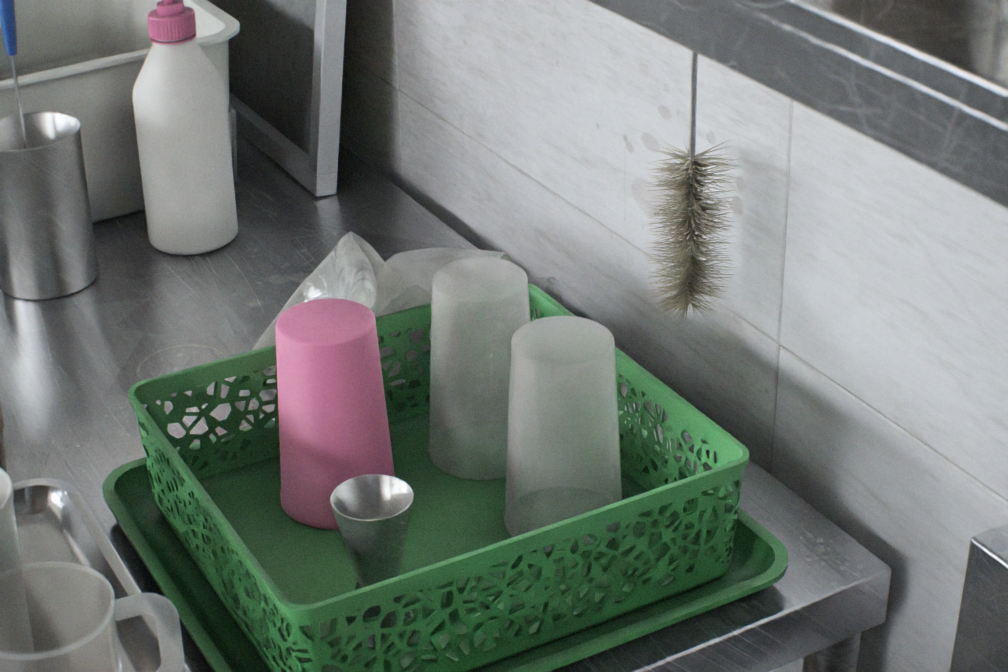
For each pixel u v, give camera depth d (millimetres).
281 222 1465
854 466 1055
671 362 1223
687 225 1047
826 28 505
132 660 942
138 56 1410
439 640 950
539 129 1310
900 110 485
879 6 507
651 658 942
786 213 1055
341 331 1006
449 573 881
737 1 542
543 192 1331
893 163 948
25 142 1331
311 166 1505
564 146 1282
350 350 1001
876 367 1010
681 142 1139
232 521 1057
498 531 1042
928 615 1022
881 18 496
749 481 1096
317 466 1029
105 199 1467
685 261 1069
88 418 1184
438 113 1463
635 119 1183
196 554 1013
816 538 1038
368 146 1620
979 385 929
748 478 1099
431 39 1438
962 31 486
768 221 1073
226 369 1070
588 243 1287
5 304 1342
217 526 930
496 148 1383
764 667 986
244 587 997
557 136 1288
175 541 1046
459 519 1055
